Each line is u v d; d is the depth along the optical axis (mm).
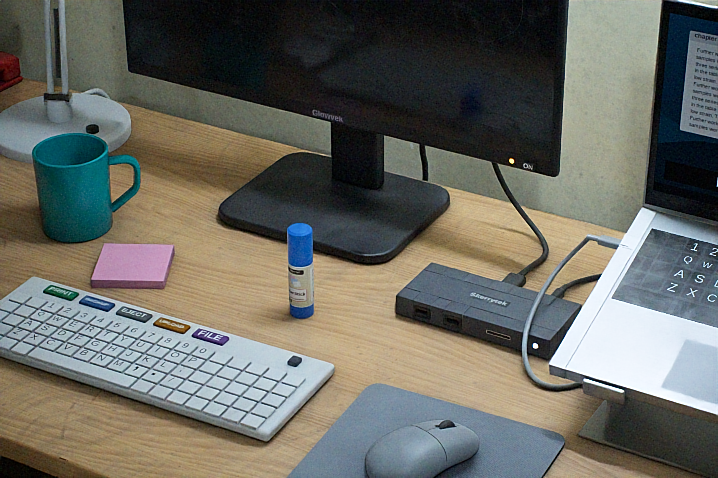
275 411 1603
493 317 1721
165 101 2252
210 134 2132
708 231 1665
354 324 1756
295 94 1901
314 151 2161
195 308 1785
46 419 1619
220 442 1585
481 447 1569
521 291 1763
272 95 1918
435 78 1797
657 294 1616
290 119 2159
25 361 1688
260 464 1556
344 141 1963
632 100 1901
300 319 1765
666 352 1564
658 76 1634
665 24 1609
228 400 1613
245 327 1753
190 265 1860
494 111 1778
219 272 1847
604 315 1607
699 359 1552
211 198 1990
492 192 2051
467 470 1540
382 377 1674
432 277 1788
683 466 1540
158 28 1959
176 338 1711
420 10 1770
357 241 1873
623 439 1574
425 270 1800
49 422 1614
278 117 2167
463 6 1742
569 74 1927
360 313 1774
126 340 1702
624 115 1915
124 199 1922
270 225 1905
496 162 1806
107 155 1886
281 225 1905
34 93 2239
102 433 1599
